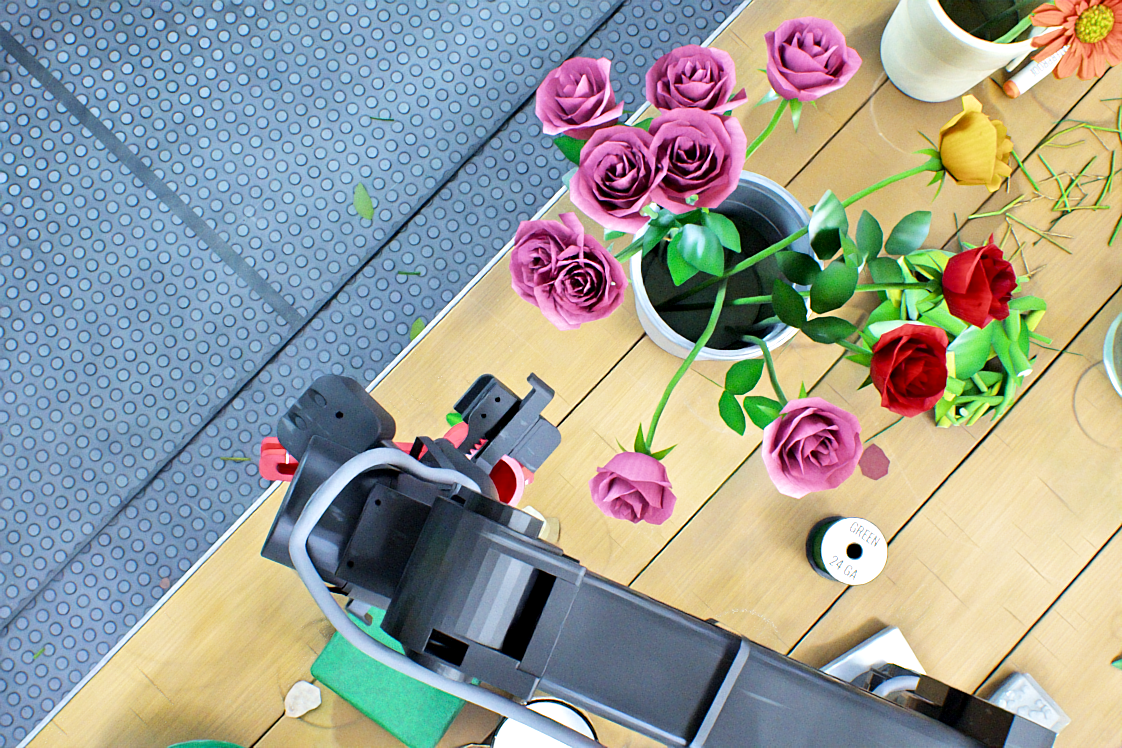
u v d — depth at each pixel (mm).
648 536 950
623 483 751
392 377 958
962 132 777
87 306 1855
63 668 1803
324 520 534
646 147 691
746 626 945
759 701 484
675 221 772
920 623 949
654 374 964
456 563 481
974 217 982
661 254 900
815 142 987
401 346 1865
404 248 1881
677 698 483
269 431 1847
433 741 855
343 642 860
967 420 966
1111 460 966
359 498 541
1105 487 963
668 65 709
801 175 983
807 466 698
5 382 1840
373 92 1900
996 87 995
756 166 983
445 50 1910
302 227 1876
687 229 764
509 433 660
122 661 931
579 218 975
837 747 483
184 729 927
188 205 1875
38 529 1818
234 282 1864
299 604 938
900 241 817
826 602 948
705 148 677
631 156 680
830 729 484
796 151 985
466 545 482
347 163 1888
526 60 1912
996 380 959
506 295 967
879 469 959
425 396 957
